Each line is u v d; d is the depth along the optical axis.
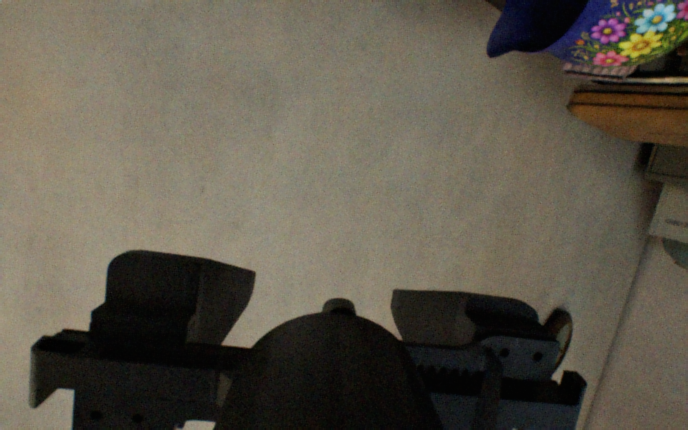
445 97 0.599
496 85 0.681
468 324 0.133
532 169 0.860
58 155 0.308
